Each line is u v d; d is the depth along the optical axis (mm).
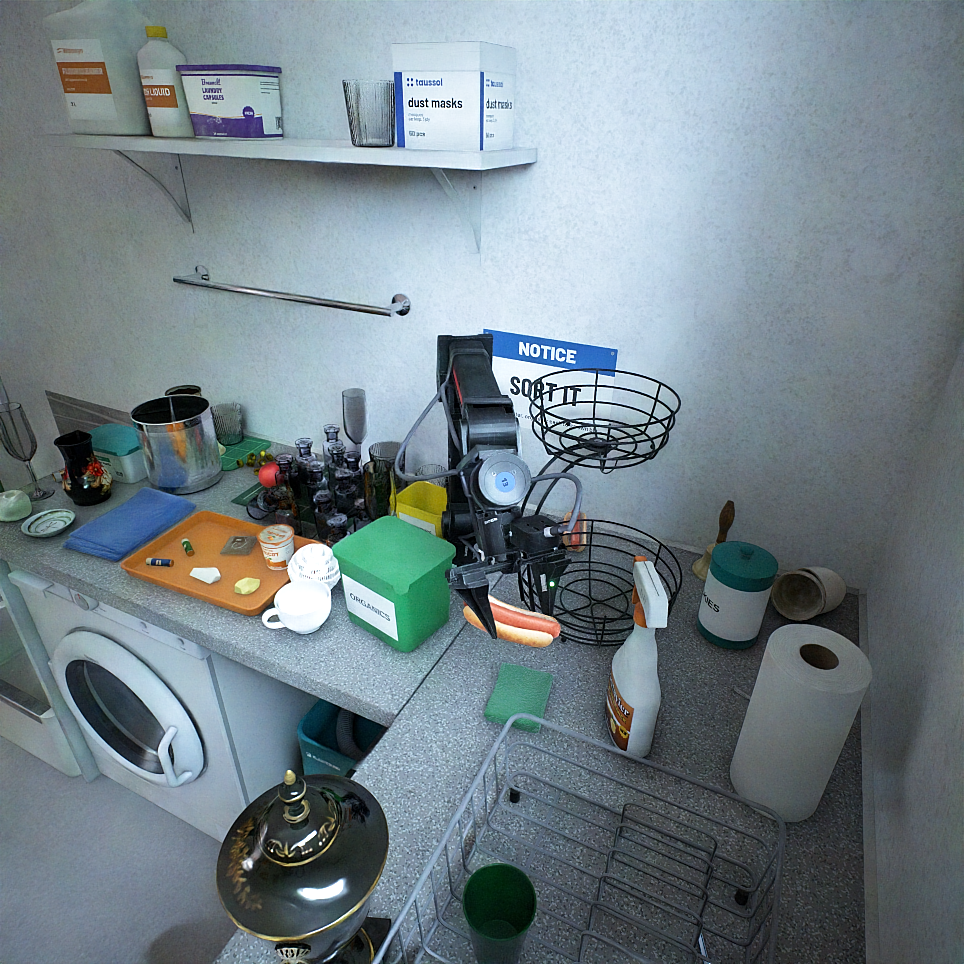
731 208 1035
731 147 998
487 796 847
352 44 1184
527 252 1213
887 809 784
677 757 902
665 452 1269
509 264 1238
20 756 1931
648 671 843
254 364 1655
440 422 1477
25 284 1925
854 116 918
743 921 720
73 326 1913
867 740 927
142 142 1216
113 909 1568
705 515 1291
